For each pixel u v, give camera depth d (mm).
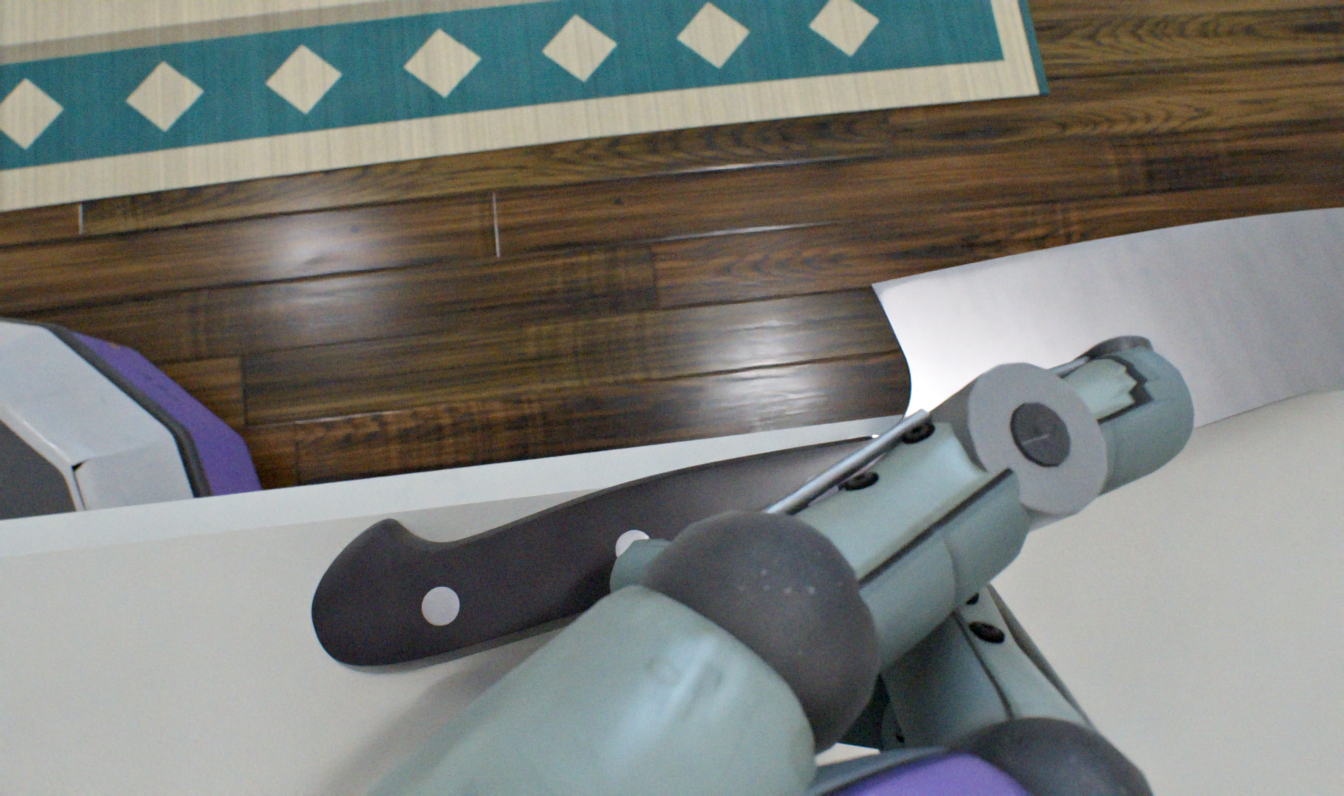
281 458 881
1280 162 1010
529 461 175
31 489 622
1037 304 172
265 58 944
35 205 902
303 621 160
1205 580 173
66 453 631
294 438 885
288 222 920
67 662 156
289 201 924
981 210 973
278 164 926
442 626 144
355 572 147
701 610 62
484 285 923
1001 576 170
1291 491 177
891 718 102
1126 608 171
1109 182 990
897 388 934
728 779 51
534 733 52
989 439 77
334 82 945
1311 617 173
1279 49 1035
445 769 51
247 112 933
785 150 969
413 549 148
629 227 944
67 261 898
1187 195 994
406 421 895
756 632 60
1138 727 167
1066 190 985
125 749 155
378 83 948
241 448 811
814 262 951
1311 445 179
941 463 76
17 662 156
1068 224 978
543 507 167
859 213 963
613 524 150
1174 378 89
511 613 145
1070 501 76
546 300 925
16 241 898
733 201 956
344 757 157
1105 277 174
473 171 942
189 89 933
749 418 919
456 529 165
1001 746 62
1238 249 177
